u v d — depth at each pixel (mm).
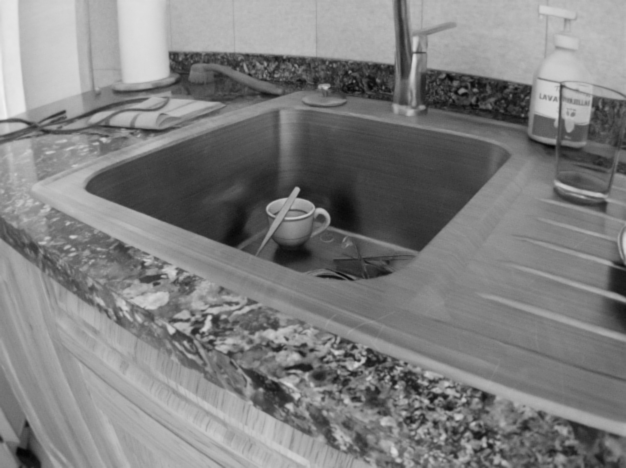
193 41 1021
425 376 232
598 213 401
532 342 257
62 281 349
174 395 392
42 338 556
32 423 951
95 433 587
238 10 923
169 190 580
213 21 969
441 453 190
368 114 669
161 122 623
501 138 579
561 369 226
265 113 696
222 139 637
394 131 644
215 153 632
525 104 676
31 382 735
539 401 208
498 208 403
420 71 640
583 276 314
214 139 625
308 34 859
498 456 186
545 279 313
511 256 340
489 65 703
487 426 201
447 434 199
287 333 264
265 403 246
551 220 387
